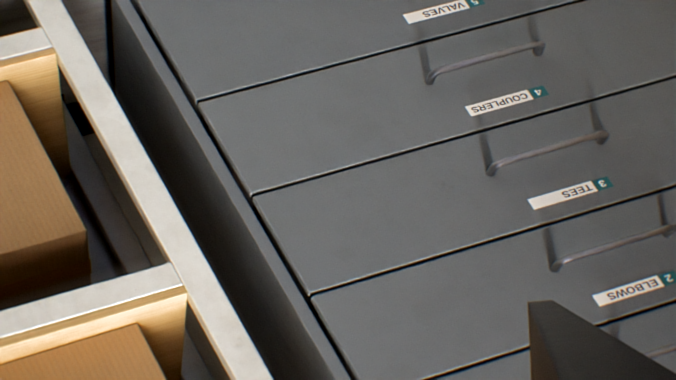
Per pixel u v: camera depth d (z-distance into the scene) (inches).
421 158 76.64
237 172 75.68
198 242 88.57
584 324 4.02
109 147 75.58
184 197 86.60
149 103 84.24
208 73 78.13
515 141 77.53
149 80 81.51
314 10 80.49
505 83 79.17
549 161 77.11
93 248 92.17
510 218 75.37
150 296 71.95
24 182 76.03
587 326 4.00
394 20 80.56
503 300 73.20
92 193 91.82
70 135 93.62
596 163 77.25
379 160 76.91
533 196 76.07
